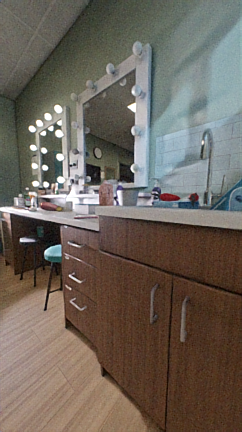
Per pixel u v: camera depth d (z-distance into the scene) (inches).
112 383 28.11
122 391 26.95
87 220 30.37
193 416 17.18
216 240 14.77
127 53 42.83
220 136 30.41
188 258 16.66
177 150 36.04
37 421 23.25
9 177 102.51
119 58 44.71
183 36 33.38
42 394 26.47
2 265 77.60
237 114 28.70
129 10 41.24
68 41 59.32
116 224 23.19
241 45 27.48
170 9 34.59
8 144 100.65
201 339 15.85
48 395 26.34
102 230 25.39
